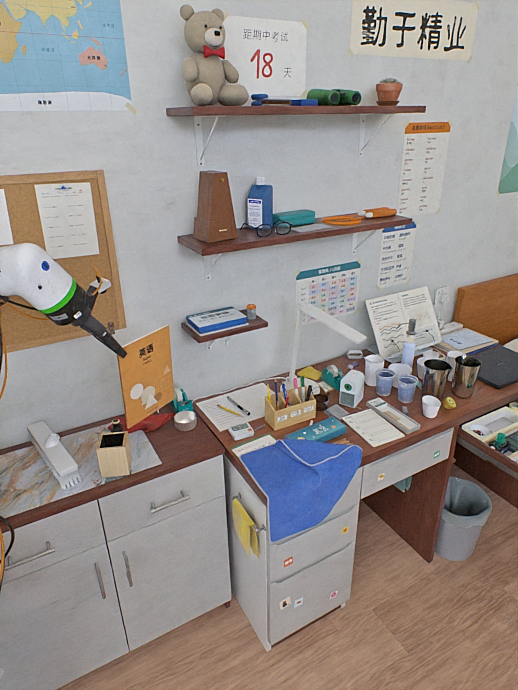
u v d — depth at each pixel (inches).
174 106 56.38
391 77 69.72
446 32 71.55
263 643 67.78
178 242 62.51
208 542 64.91
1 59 46.83
